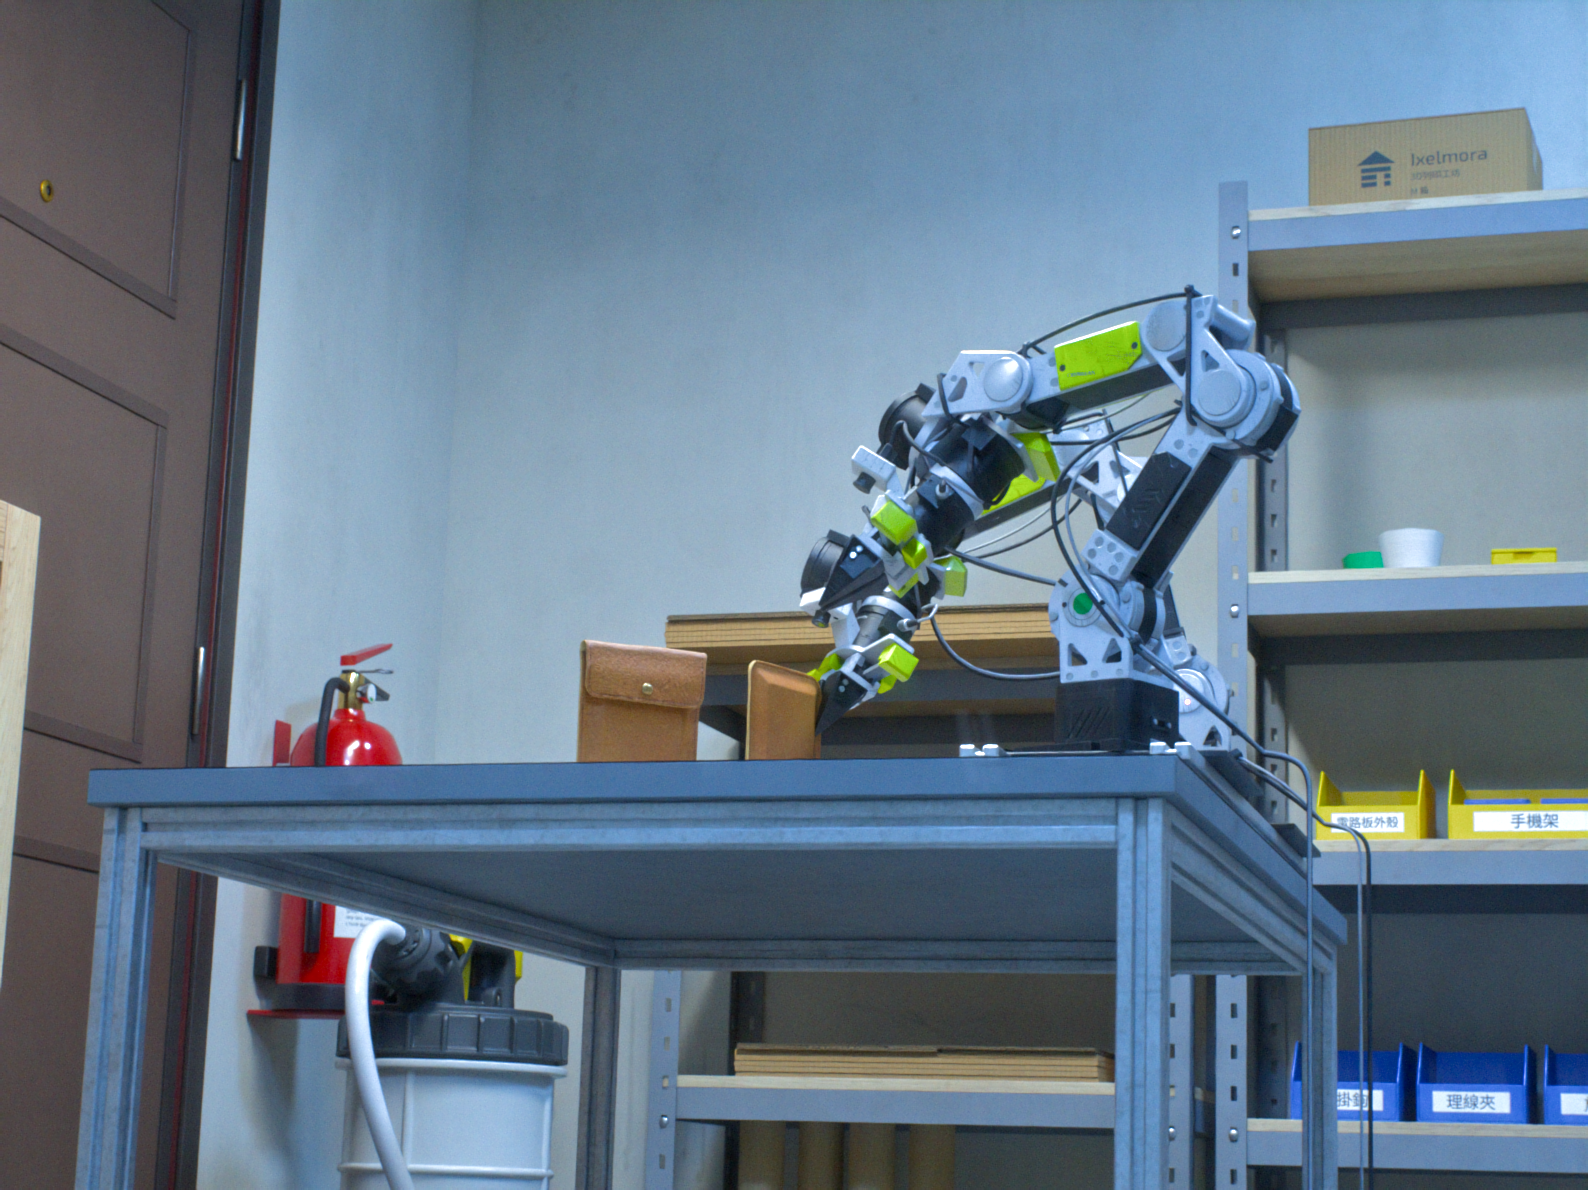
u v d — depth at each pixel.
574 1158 4.131
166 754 3.564
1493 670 3.888
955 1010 4.011
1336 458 4.008
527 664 4.305
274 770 2.172
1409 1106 3.629
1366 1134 3.470
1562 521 3.900
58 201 3.363
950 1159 3.764
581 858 2.457
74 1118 3.340
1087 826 2.000
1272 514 4.007
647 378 4.340
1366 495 3.986
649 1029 4.136
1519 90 4.036
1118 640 2.285
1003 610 3.607
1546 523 3.906
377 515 4.156
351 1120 3.452
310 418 3.962
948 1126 3.768
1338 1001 3.862
